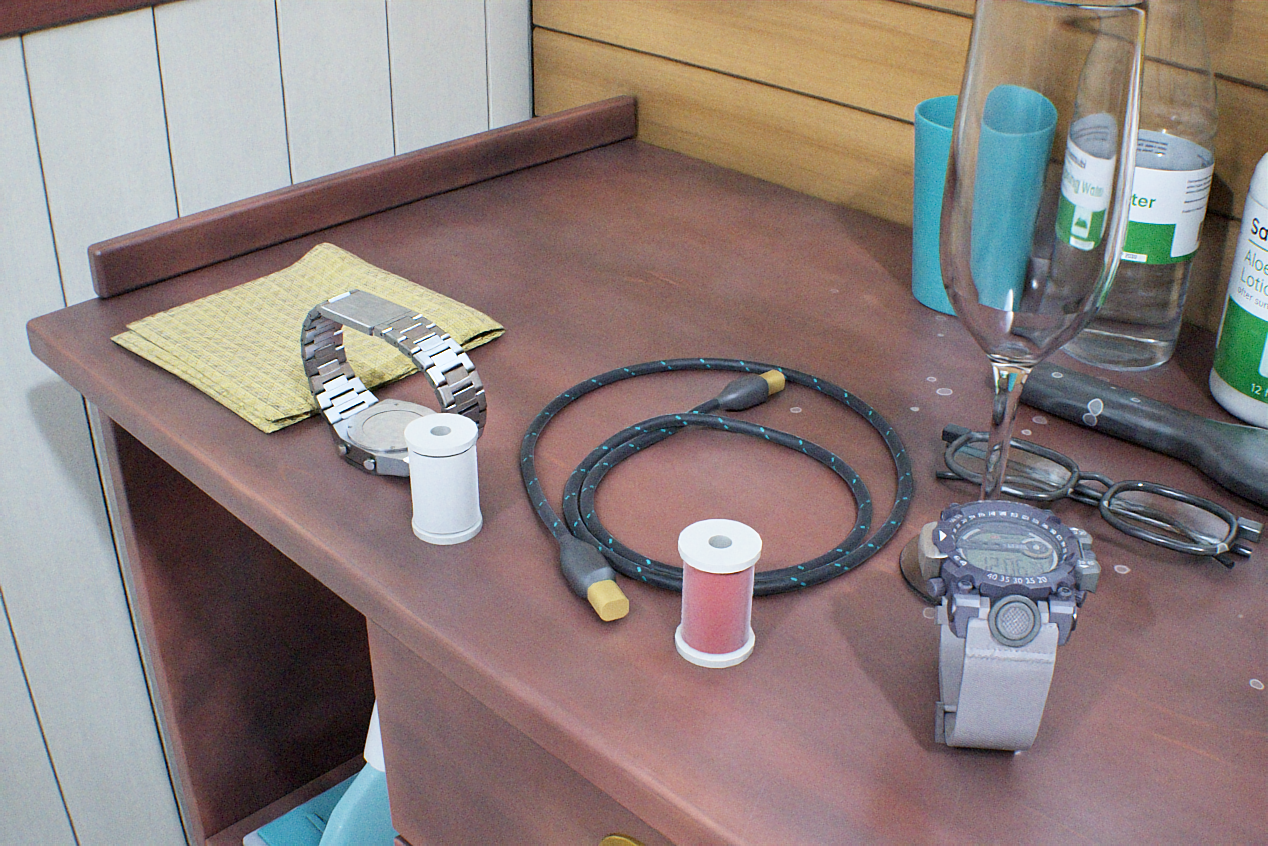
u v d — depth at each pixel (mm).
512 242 784
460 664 469
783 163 872
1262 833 385
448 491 509
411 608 486
